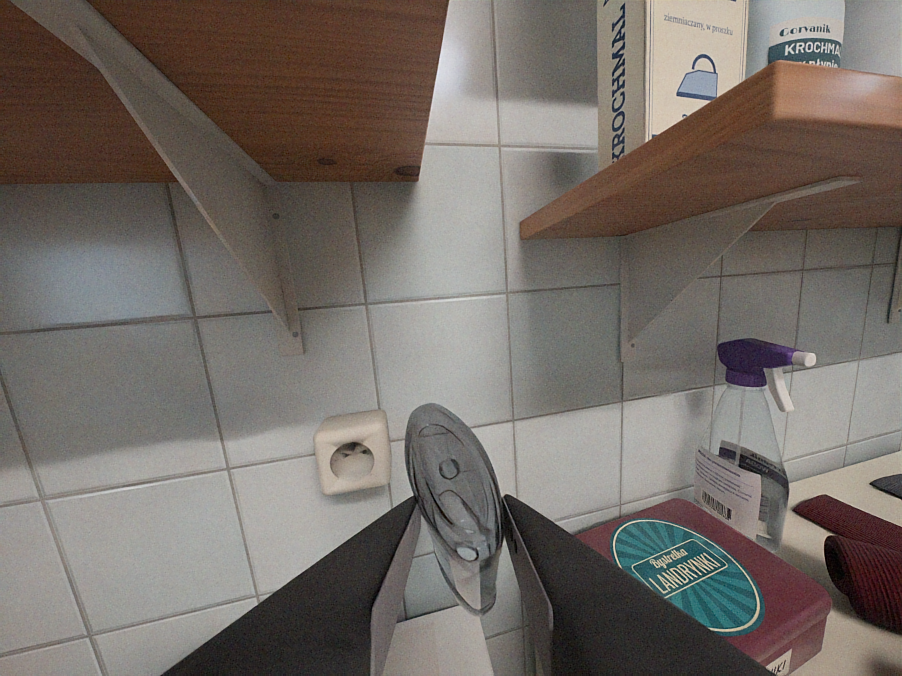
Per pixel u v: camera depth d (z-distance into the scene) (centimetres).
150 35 11.2
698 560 26.6
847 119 10.6
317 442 25.4
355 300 28.6
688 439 40.5
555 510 37.3
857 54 23.3
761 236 38.3
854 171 16.1
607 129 21.1
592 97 30.9
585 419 36.3
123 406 25.7
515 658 39.3
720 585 24.3
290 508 30.1
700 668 5.1
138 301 24.9
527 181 30.6
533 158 30.4
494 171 29.8
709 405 40.4
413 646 29.8
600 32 20.6
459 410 32.6
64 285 23.6
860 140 12.1
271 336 27.5
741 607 22.5
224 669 5.2
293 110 16.4
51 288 23.5
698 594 23.7
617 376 36.4
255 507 29.3
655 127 18.5
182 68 12.9
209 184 17.2
